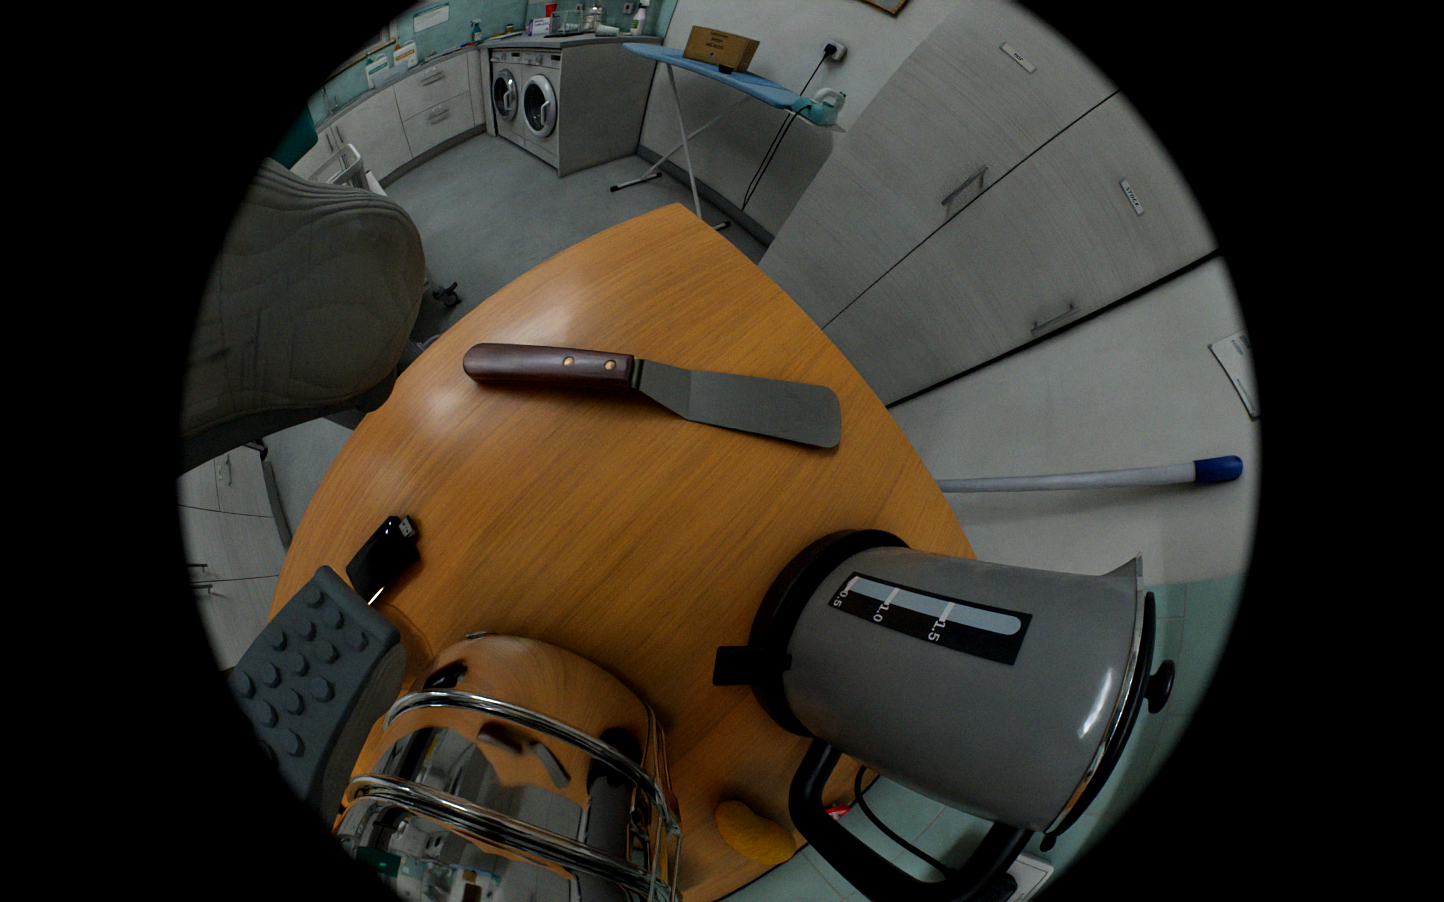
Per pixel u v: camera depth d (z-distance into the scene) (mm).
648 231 229
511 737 63
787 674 157
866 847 56
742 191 1293
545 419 178
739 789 161
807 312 1069
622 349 203
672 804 73
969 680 69
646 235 228
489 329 173
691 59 514
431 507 142
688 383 212
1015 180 272
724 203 1414
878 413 268
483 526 154
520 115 865
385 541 115
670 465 199
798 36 394
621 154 1324
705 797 151
